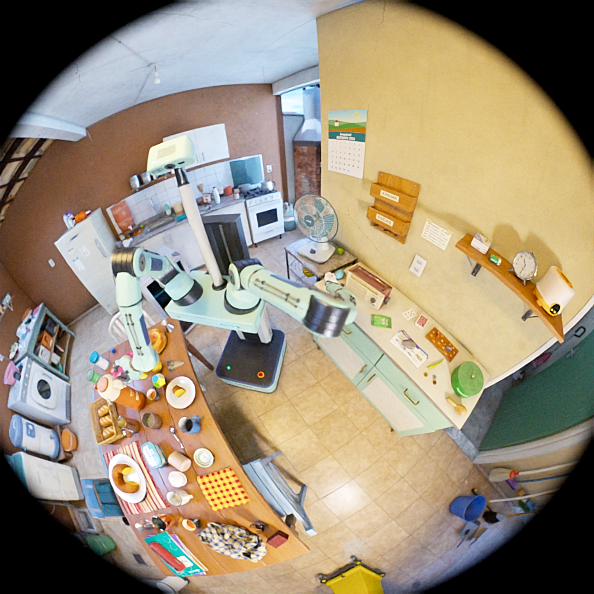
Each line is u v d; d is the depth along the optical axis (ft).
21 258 2.880
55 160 2.224
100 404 2.220
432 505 2.117
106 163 4.186
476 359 2.477
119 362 1.818
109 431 1.867
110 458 1.605
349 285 3.713
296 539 1.125
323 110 2.646
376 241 3.678
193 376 2.965
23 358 2.354
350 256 4.418
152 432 2.182
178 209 7.342
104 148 3.666
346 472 3.413
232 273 2.314
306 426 4.397
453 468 2.747
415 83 1.093
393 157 2.313
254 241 9.500
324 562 1.385
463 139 1.232
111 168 4.497
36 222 2.956
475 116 0.860
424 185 2.181
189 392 2.747
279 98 6.049
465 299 2.420
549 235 0.829
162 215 7.466
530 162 0.633
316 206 3.559
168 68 1.750
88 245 4.585
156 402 2.571
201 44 1.175
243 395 5.043
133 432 2.041
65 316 6.274
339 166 3.343
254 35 1.260
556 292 0.745
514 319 1.649
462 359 2.526
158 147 1.322
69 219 3.728
